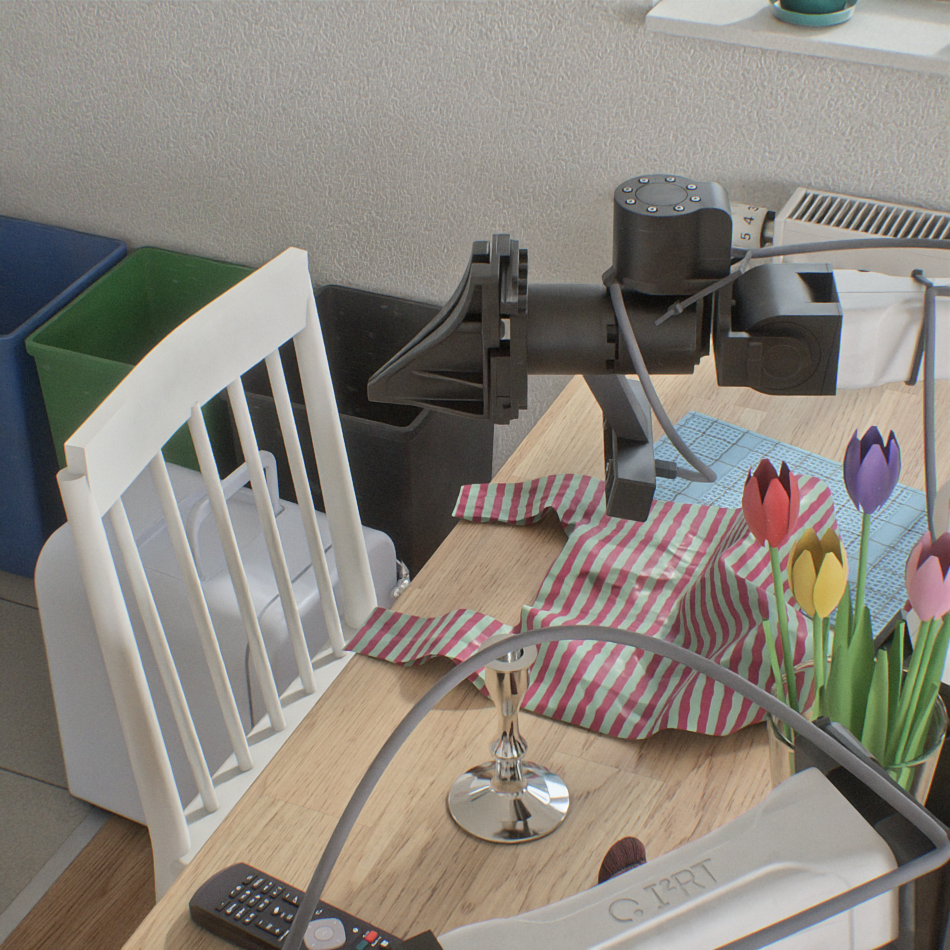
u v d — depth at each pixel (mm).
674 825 1536
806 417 1989
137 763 1868
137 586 1843
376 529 2697
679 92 2543
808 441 1955
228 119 2846
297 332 2013
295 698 2107
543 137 2655
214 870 1507
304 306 2011
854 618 1319
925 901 857
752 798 1558
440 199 2770
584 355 1304
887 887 827
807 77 2464
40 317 2832
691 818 1542
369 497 2671
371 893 1485
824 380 1303
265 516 2014
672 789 1568
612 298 1294
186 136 2891
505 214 2739
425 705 909
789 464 1917
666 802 1556
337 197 2838
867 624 1291
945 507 1223
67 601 2445
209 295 2978
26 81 2959
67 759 2606
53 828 2618
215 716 2411
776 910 851
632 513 1328
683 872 861
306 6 2701
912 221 2465
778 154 2531
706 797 1560
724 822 1538
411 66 2682
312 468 2684
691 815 1545
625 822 1540
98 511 1752
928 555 1197
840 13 2422
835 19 2425
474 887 1488
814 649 1225
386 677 1682
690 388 2035
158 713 2464
